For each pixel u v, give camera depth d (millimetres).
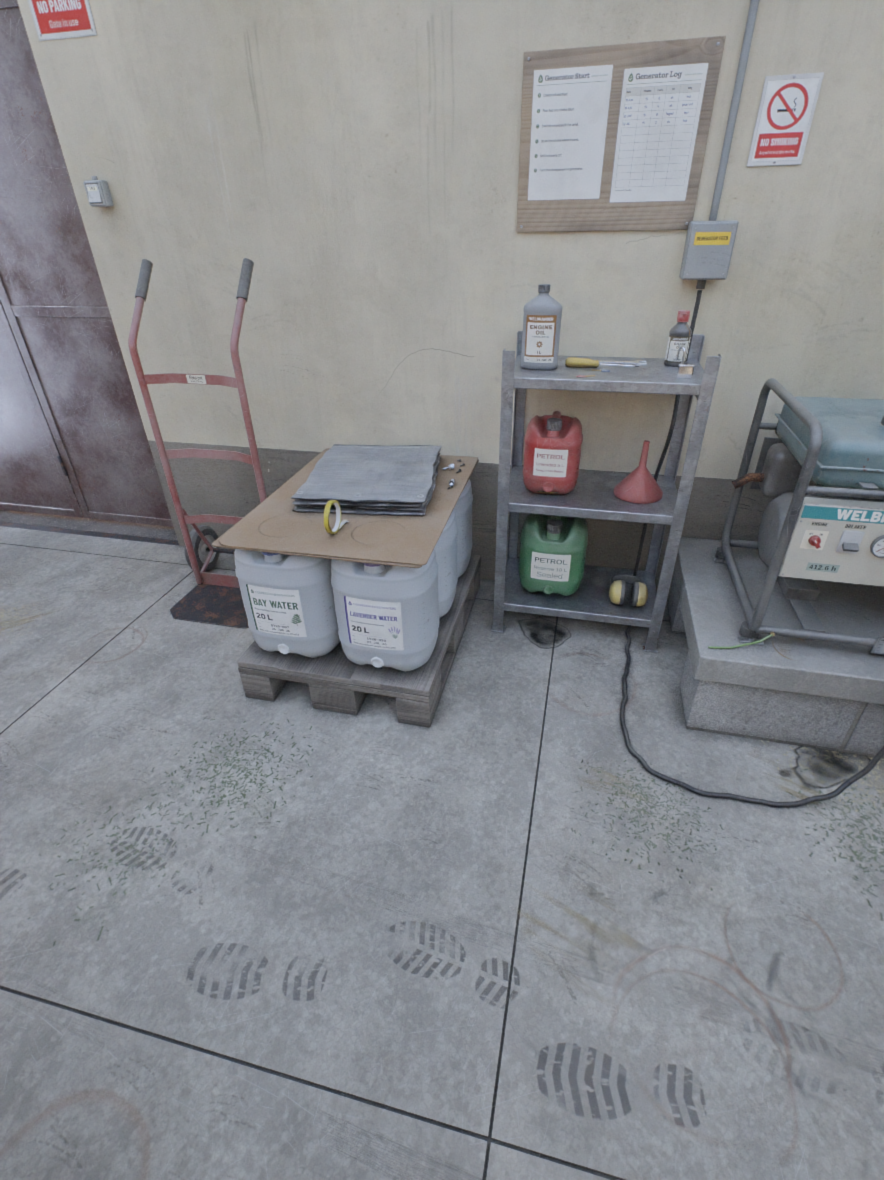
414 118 1636
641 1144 922
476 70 1550
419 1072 1005
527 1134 934
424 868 1322
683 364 1557
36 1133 946
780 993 1098
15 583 2424
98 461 2707
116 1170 907
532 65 1509
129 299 2114
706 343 1758
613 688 1819
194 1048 1045
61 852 1372
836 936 1182
